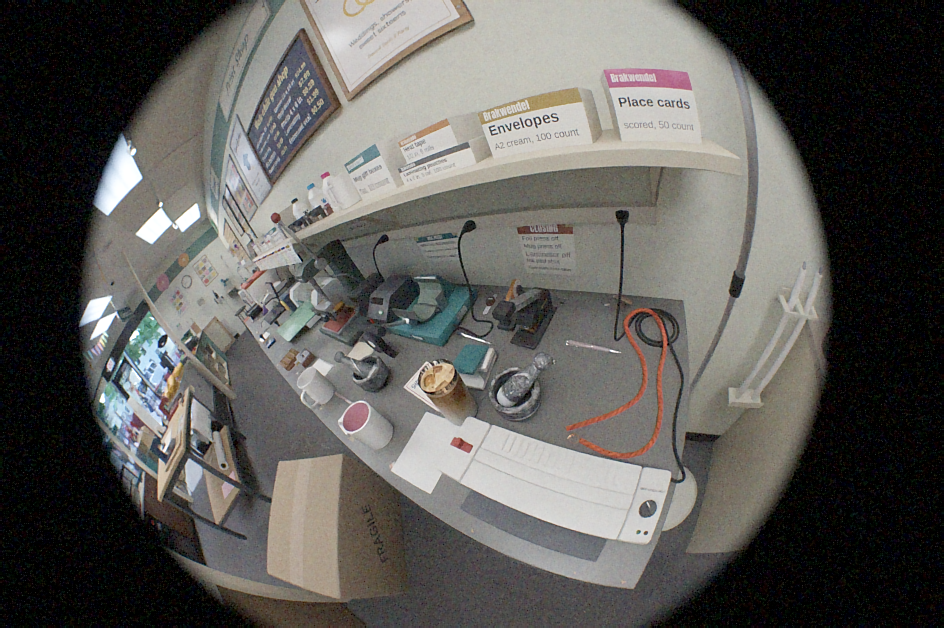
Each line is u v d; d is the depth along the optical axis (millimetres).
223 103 758
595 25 194
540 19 233
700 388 602
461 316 744
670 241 424
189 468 1780
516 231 649
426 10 279
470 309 786
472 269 843
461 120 357
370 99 536
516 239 667
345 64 453
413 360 705
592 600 430
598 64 261
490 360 567
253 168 1118
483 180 329
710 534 296
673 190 351
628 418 368
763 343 344
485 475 336
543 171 276
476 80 401
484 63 362
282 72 510
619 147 209
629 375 428
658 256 466
